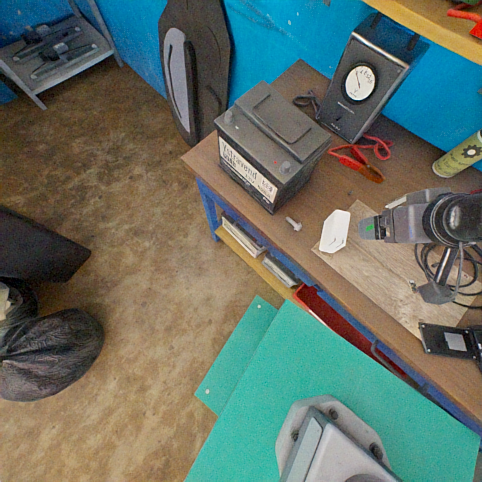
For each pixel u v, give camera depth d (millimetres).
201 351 1334
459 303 621
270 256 1116
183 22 1138
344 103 703
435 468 582
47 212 1560
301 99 830
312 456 447
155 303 1405
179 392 1272
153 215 1586
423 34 438
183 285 1444
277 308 1424
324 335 652
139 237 1532
